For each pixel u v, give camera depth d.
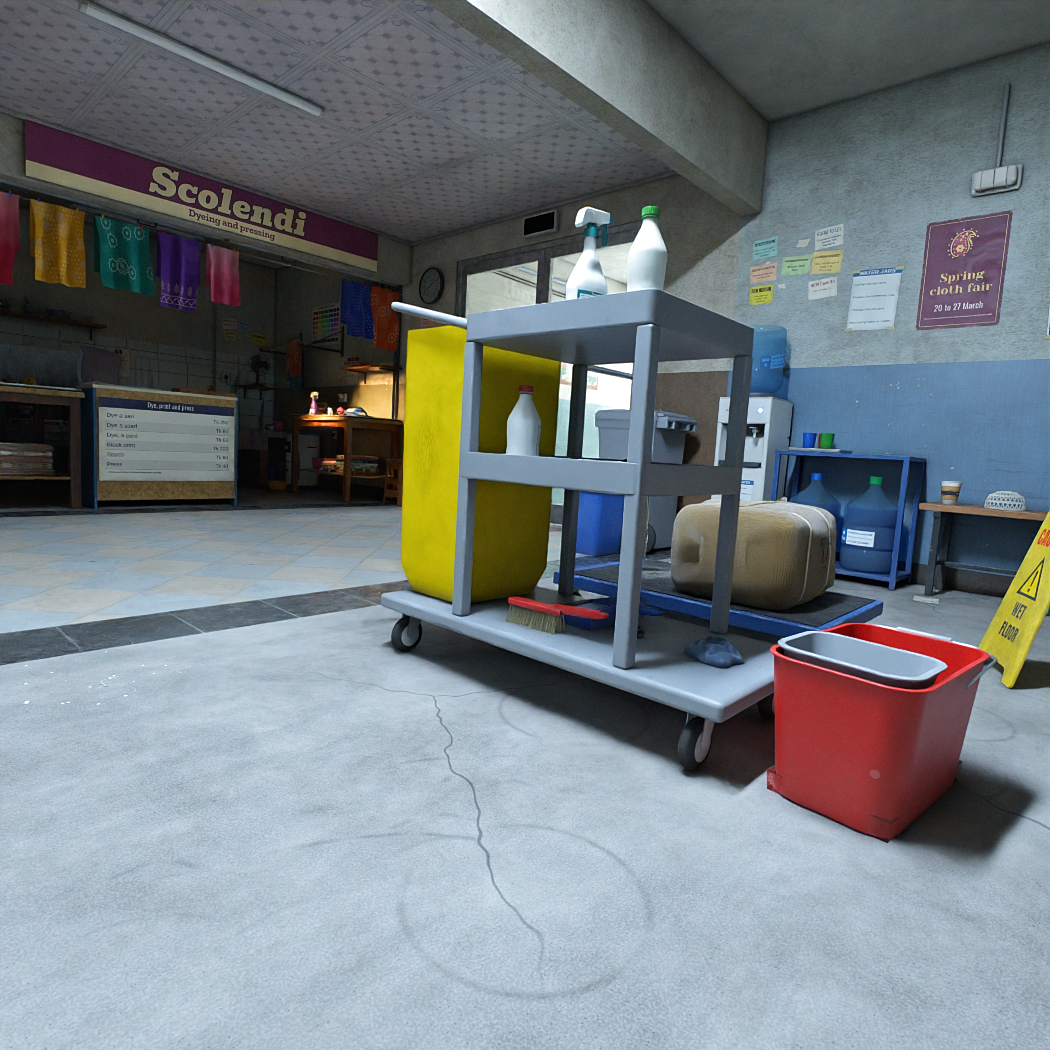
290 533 3.966
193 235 6.761
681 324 1.316
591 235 1.432
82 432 4.701
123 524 3.937
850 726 1.058
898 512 3.200
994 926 0.860
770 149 3.891
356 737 1.308
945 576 3.341
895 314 3.476
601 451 4.125
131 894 0.829
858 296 3.594
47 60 3.389
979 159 3.198
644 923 0.833
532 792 1.137
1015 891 0.936
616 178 4.483
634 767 1.250
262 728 1.323
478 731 1.369
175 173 4.657
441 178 4.654
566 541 1.946
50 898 0.813
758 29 3.051
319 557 3.234
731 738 1.405
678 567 2.042
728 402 3.766
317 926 0.795
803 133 3.759
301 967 0.732
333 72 3.370
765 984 0.745
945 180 3.298
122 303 6.866
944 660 1.295
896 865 0.984
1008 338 3.150
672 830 1.045
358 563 3.138
